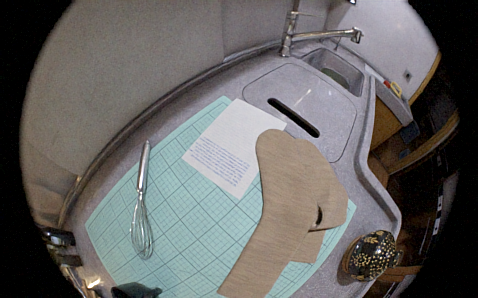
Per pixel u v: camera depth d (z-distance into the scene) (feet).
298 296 0.444
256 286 0.496
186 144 0.951
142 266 0.506
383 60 1.650
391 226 0.568
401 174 2.403
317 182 0.809
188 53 0.973
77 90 0.390
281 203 0.753
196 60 1.090
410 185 1.693
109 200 0.702
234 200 0.785
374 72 1.965
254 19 1.184
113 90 0.665
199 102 1.153
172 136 0.980
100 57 0.422
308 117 1.105
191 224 0.705
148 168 0.855
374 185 0.710
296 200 0.745
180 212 0.734
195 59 1.074
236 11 0.962
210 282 0.522
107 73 0.544
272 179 0.818
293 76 1.384
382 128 2.125
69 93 0.335
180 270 0.546
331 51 2.031
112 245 0.526
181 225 0.696
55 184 0.366
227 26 1.067
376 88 1.753
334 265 0.538
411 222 0.931
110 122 0.787
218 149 0.936
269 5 1.096
